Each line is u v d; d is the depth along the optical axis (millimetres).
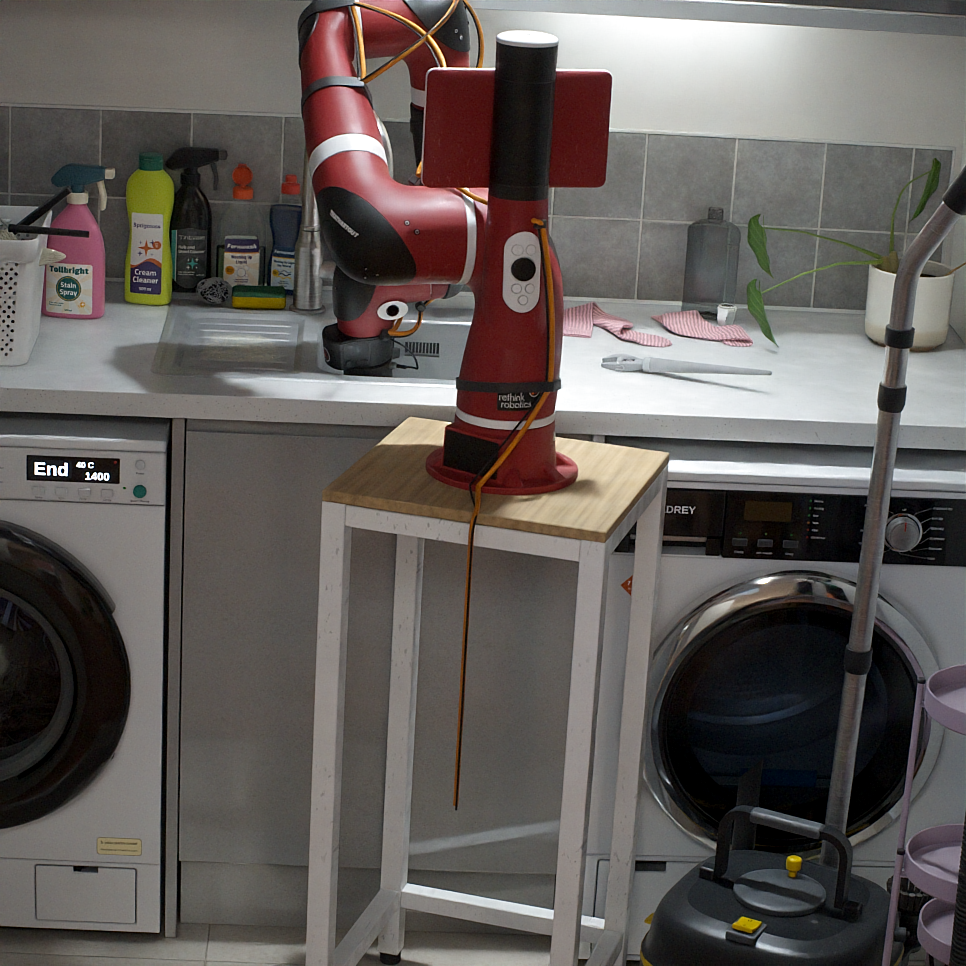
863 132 4440
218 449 3914
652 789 4007
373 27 3765
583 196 4454
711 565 3933
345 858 4136
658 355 4201
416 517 3511
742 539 3911
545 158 3493
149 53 4360
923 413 3973
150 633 3982
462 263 3564
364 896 4215
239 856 4129
